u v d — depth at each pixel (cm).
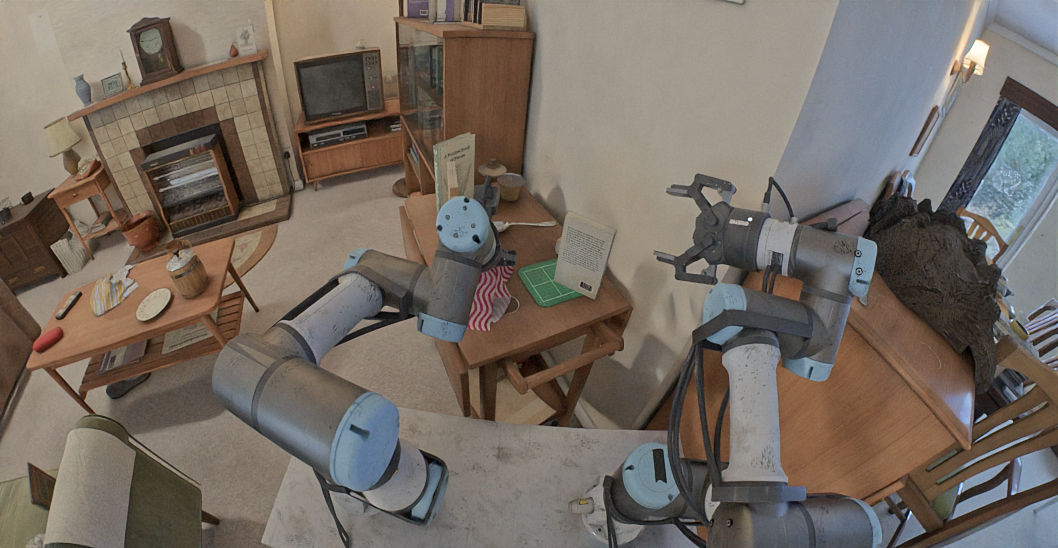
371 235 201.7
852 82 43.1
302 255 182.5
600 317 75.5
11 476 50.1
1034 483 81.2
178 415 102.0
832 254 29.2
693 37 51.9
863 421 43.2
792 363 32.6
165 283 98.7
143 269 101.8
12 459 54.5
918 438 33.8
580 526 53.4
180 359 103.0
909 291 45.8
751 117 47.4
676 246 70.6
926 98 87.8
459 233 38.9
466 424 66.0
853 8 30.9
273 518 45.9
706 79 52.8
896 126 77.9
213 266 109.0
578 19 77.7
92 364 88.6
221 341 105.4
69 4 74.6
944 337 40.9
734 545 20.8
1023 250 131.6
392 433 25.6
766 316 29.9
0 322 67.6
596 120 83.7
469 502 54.9
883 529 90.3
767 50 40.9
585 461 62.6
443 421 65.8
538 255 88.4
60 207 120.4
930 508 59.7
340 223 208.0
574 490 58.2
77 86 96.5
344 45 212.7
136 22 108.4
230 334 116.7
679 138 62.5
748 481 23.4
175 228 171.6
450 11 115.2
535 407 109.2
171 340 107.3
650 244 77.8
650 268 79.7
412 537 49.1
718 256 42.0
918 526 87.2
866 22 34.3
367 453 21.9
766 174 48.0
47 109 103.4
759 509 21.6
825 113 44.2
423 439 62.5
